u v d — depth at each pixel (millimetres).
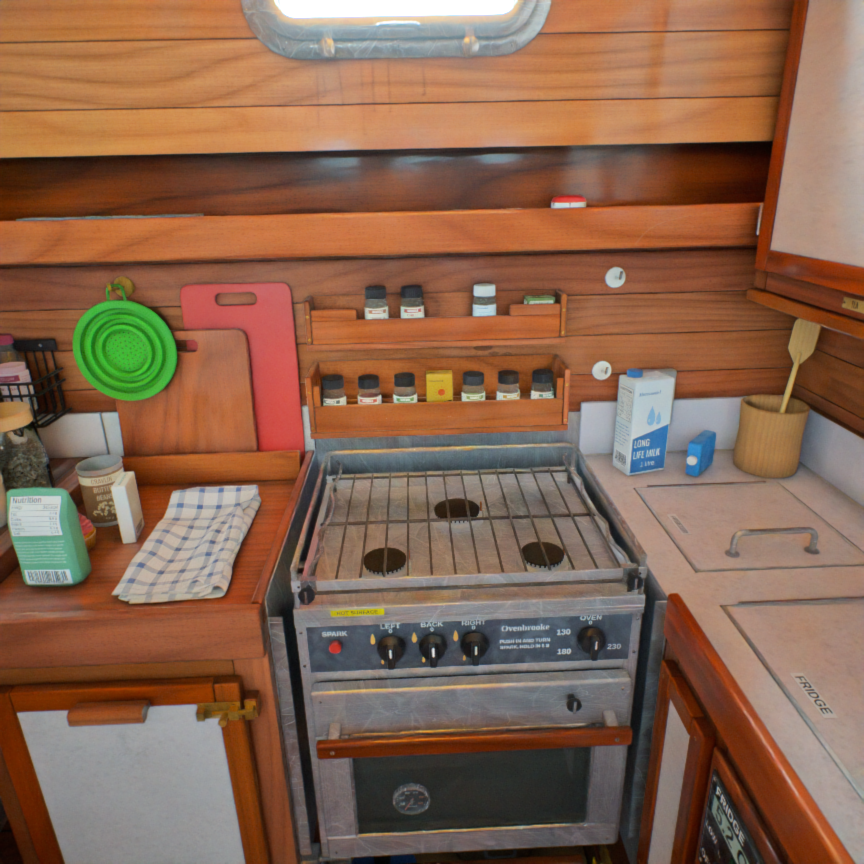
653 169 1246
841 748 695
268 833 1053
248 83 1027
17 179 1210
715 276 1327
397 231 1115
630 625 972
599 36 1022
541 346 1365
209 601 964
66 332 1317
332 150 1067
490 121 1060
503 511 1233
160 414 1333
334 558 1092
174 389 1321
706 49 1035
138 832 1020
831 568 1010
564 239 1130
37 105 1027
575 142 1076
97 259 1113
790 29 996
